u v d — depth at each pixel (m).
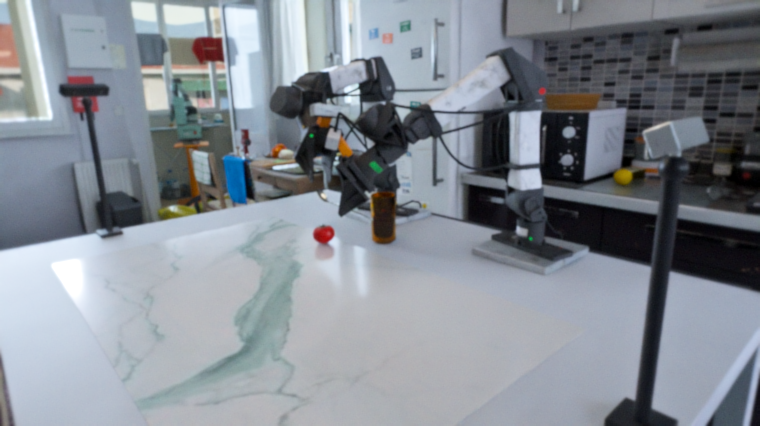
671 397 0.605
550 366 0.678
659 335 0.515
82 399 0.633
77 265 1.133
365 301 0.898
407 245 1.218
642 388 0.534
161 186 6.004
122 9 4.009
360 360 0.703
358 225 1.410
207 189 3.443
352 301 0.900
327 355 0.719
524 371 0.665
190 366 0.700
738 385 0.897
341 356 0.715
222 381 0.661
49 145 3.835
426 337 0.763
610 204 1.603
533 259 1.045
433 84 2.048
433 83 2.047
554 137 1.829
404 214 1.416
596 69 2.149
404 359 0.702
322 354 0.722
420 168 2.200
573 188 1.727
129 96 4.154
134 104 4.191
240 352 0.734
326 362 0.700
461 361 0.693
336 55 3.521
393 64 2.211
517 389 0.629
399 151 0.995
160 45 5.449
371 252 1.168
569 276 0.994
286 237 1.307
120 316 0.865
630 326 0.783
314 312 0.859
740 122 1.786
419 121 0.974
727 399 0.916
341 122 3.676
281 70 4.207
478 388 0.630
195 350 0.743
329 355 0.719
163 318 0.852
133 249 1.240
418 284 0.970
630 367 0.671
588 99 1.964
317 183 3.111
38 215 3.866
